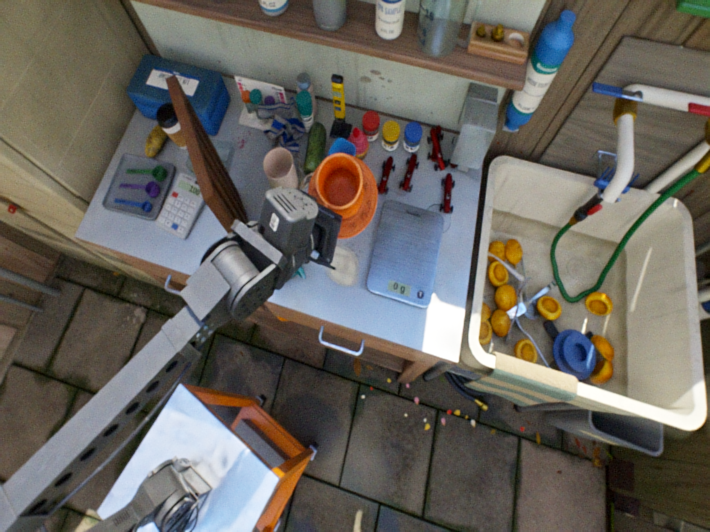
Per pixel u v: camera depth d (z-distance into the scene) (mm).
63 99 866
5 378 1679
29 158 821
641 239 1026
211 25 923
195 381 1655
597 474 1501
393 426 1578
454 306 833
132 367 379
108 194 937
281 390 1636
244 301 417
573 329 1117
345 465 1535
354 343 1452
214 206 568
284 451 1356
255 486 816
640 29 665
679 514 1151
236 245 442
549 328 1102
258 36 908
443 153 959
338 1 674
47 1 793
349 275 861
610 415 1445
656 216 962
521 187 1023
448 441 1554
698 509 1092
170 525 681
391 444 1556
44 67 811
